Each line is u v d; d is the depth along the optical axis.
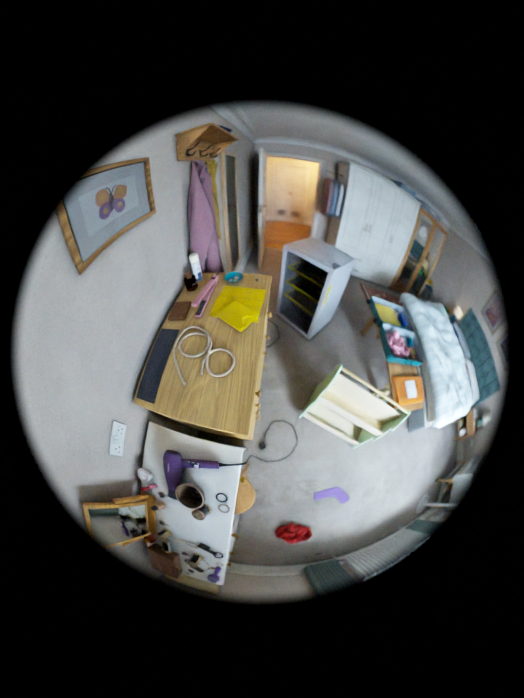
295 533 0.751
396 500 0.737
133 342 0.547
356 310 2.036
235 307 0.744
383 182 0.738
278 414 1.390
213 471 0.543
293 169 2.239
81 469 0.152
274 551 0.632
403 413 0.739
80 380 0.264
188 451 0.578
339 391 1.014
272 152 1.058
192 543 0.298
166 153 0.182
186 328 0.687
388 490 0.861
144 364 0.635
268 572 0.359
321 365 1.623
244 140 0.648
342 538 0.627
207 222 0.695
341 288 1.417
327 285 1.159
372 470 1.047
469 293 0.771
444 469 0.635
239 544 0.691
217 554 0.274
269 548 0.662
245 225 2.000
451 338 0.962
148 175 0.212
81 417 0.243
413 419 1.115
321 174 1.318
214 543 0.324
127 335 0.504
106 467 0.289
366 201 1.198
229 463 0.565
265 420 1.363
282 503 0.975
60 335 0.171
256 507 0.956
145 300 0.581
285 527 0.795
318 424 1.278
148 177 0.221
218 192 0.881
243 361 0.624
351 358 1.664
